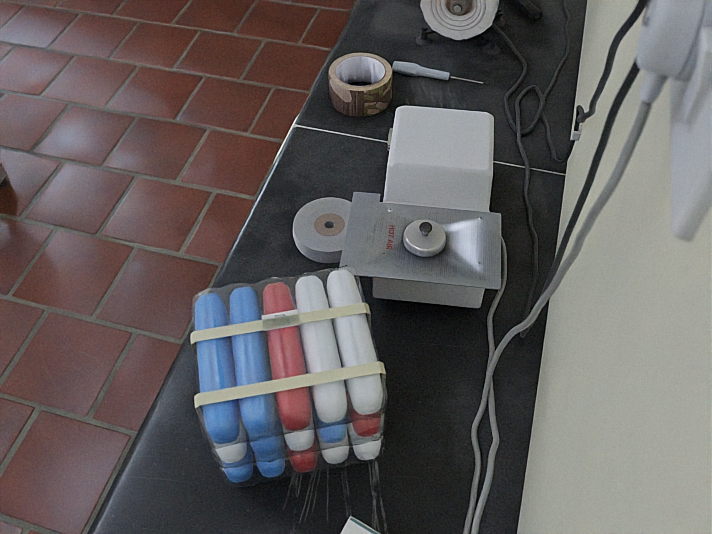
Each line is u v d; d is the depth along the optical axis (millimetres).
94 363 1739
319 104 1106
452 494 713
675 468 271
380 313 855
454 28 1095
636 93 546
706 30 301
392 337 833
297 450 672
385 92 1070
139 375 1716
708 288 278
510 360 811
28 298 1866
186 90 2419
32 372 1724
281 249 920
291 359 638
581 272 642
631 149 393
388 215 833
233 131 2283
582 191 537
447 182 822
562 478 509
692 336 286
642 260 406
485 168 806
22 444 1604
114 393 1686
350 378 633
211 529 693
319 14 2707
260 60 2523
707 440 244
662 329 333
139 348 1765
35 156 2219
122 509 706
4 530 1479
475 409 773
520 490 715
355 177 1002
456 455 740
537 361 810
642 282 394
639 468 320
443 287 815
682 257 325
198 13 2723
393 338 832
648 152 453
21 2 2802
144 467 735
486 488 649
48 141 2263
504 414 769
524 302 863
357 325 660
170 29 2656
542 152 1032
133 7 2759
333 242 895
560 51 1190
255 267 902
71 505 1514
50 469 1566
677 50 325
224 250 1964
